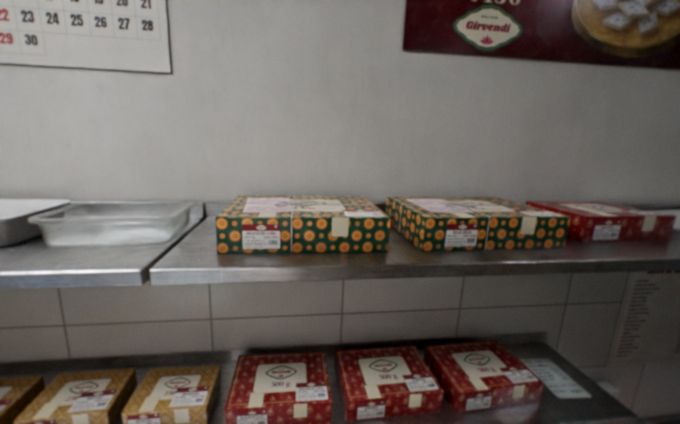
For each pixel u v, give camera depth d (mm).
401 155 631
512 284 726
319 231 415
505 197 681
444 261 405
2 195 553
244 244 407
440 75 606
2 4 491
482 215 454
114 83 538
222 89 562
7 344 605
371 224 421
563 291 749
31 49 509
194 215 596
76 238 451
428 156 638
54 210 479
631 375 837
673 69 667
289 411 516
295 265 377
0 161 541
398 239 493
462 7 580
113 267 355
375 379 574
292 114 587
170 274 357
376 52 582
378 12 567
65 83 529
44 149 546
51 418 481
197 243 445
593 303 768
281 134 592
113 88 539
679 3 633
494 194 676
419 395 544
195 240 458
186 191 592
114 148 560
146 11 518
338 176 623
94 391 532
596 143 681
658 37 642
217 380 580
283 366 600
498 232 451
